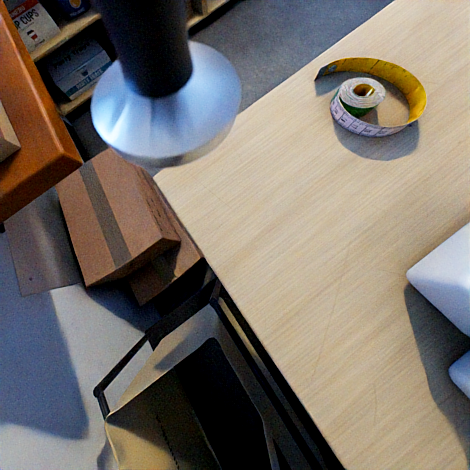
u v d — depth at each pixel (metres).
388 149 0.185
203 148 0.065
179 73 0.058
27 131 0.225
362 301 0.153
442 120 0.184
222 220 0.195
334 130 0.202
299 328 0.155
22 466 0.275
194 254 0.740
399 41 0.220
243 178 0.205
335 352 0.146
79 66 1.308
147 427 0.314
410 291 0.149
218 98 0.066
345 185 0.183
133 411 0.310
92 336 0.503
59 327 0.444
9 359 0.335
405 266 0.155
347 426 0.133
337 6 1.359
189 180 0.216
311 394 0.142
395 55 0.215
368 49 0.225
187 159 0.067
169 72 0.056
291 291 0.164
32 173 0.203
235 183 0.205
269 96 0.231
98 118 0.071
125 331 0.617
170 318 0.505
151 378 0.286
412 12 0.229
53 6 1.233
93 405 0.404
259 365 0.393
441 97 0.191
